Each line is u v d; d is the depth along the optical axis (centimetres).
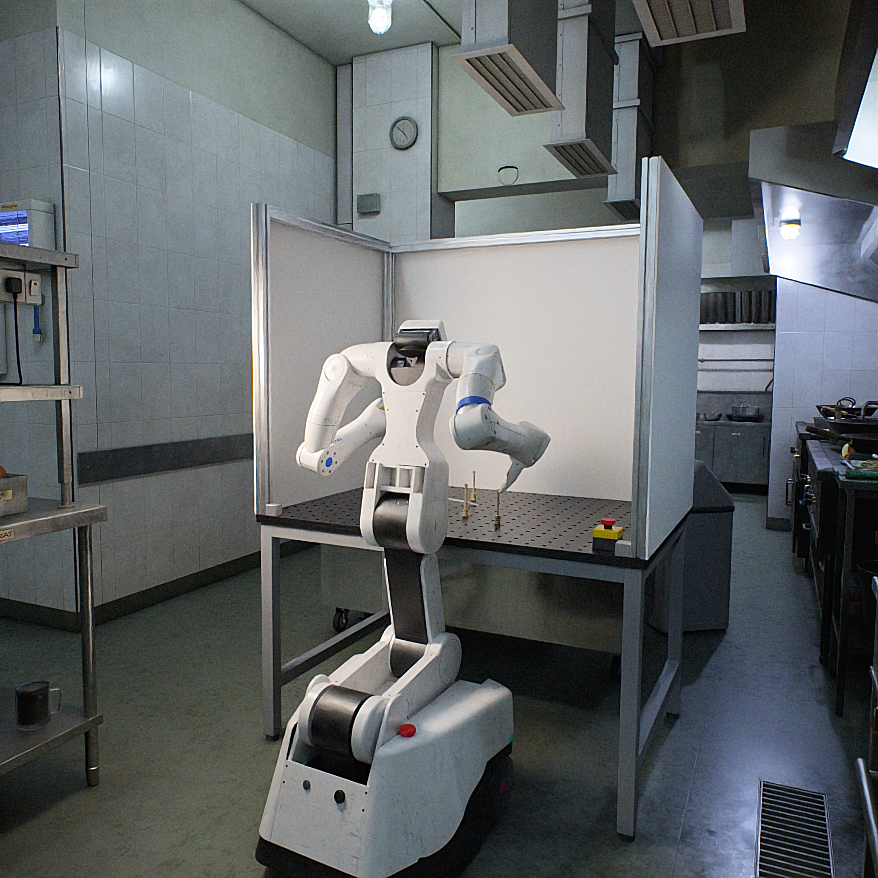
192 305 416.6
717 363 844.6
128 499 381.2
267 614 250.9
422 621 207.6
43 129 341.4
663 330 198.4
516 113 270.9
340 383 210.7
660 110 445.5
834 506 316.9
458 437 169.6
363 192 522.4
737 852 197.5
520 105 263.0
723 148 432.6
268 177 472.4
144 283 384.7
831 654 312.3
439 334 206.2
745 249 780.0
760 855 196.6
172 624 369.9
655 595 365.4
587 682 304.9
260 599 411.2
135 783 228.0
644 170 185.8
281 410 258.4
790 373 593.2
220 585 437.2
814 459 359.4
